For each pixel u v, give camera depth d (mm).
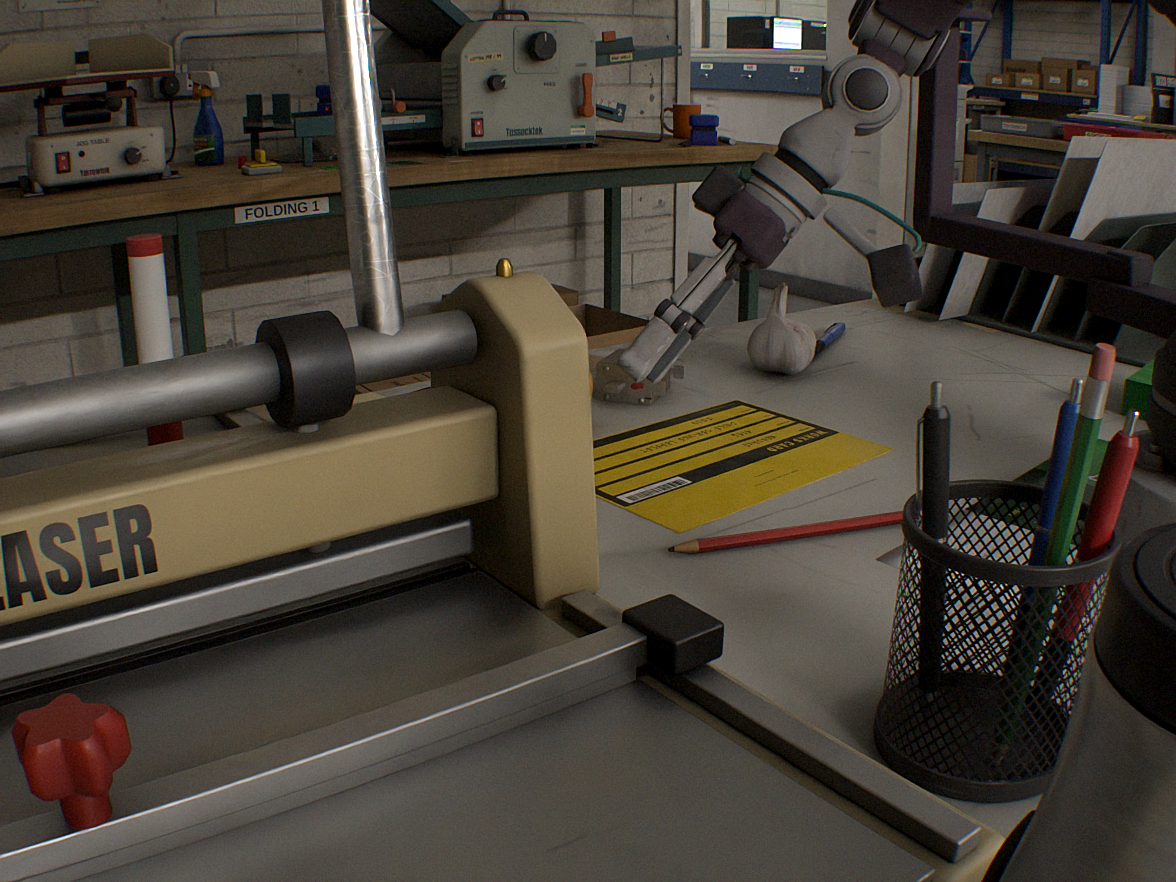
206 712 356
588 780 324
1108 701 160
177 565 366
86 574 346
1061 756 179
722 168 597
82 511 340
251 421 627
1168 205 1079
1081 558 367
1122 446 348
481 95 2355
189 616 383
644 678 388
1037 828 183
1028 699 395
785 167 577
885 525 611
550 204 3328
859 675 463
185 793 288
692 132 2712
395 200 2240
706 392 860
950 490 413
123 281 2512
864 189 4607
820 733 339
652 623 377
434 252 3139
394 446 405
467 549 449
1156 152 994
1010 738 381
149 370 357
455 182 2310
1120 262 658
